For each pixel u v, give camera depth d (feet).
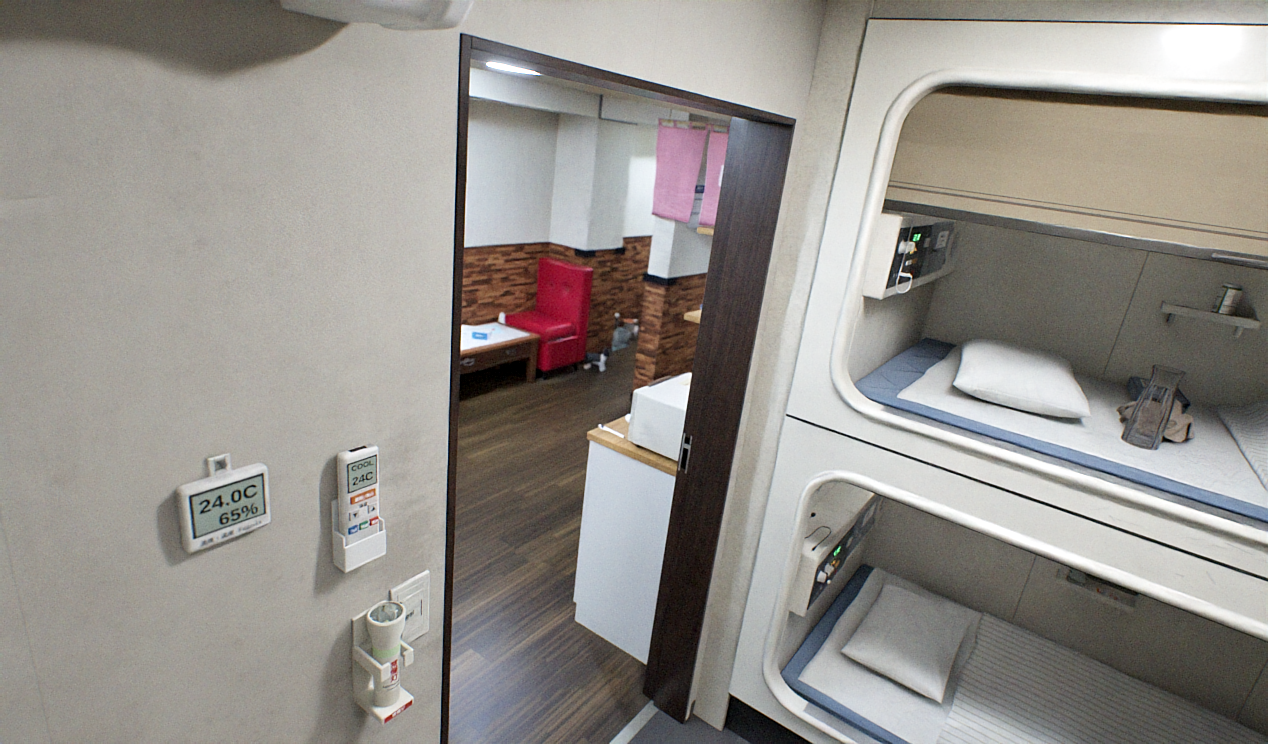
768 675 6.989
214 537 2.465
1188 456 5.451
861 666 7.501
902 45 5.100
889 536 9.327
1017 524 5.341
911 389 6.213
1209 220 4.437
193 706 2.653
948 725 6.732
